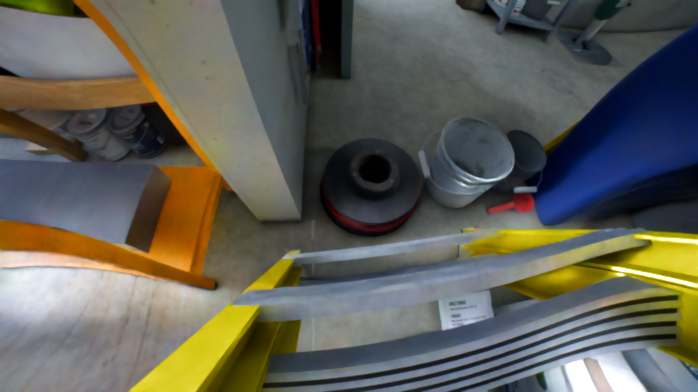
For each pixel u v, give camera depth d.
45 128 0.769
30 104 0.621
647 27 1.730
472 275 0.210
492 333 0.198
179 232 0.637
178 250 0.613
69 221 0.527
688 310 0.217
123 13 0.221
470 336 0.200
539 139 1.055
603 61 1.498
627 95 0.491
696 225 0.715
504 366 0.201
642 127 0.468
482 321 0.217
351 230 0.772
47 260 0.570
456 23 1.518
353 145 0.855
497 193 0.908
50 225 0.520
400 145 0.992
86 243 0.294
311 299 0.197
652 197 0.646
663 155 0.440
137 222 0.560
